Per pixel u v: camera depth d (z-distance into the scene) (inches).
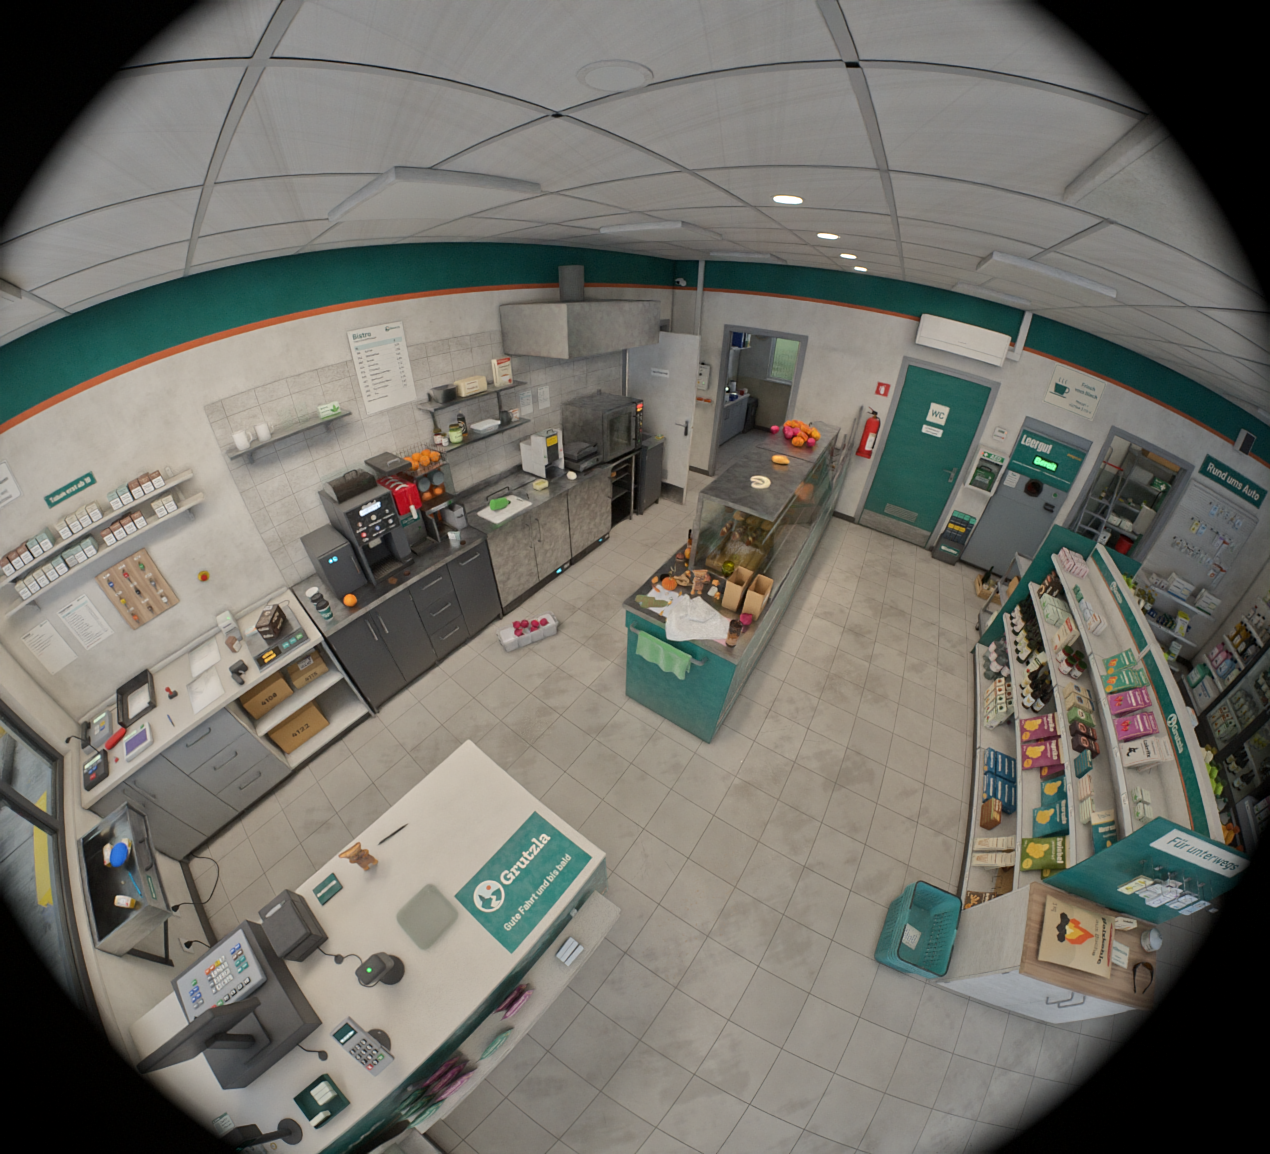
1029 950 32.23
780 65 15.21
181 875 54.24
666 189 50.17
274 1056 20.76
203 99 9.61
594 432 150.53
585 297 141.30
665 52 15.45
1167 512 89.17
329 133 20.31
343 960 34.00
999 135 14.76
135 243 23.92
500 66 16.39
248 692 76.19
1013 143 14.85
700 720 95.61
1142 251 18.50
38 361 30.48
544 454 136.95
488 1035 34.60
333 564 85.39
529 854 48.61
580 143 31.90
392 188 35.12
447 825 51.04
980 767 80.24
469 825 51.36
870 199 40.07
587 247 129.19
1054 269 39.65
